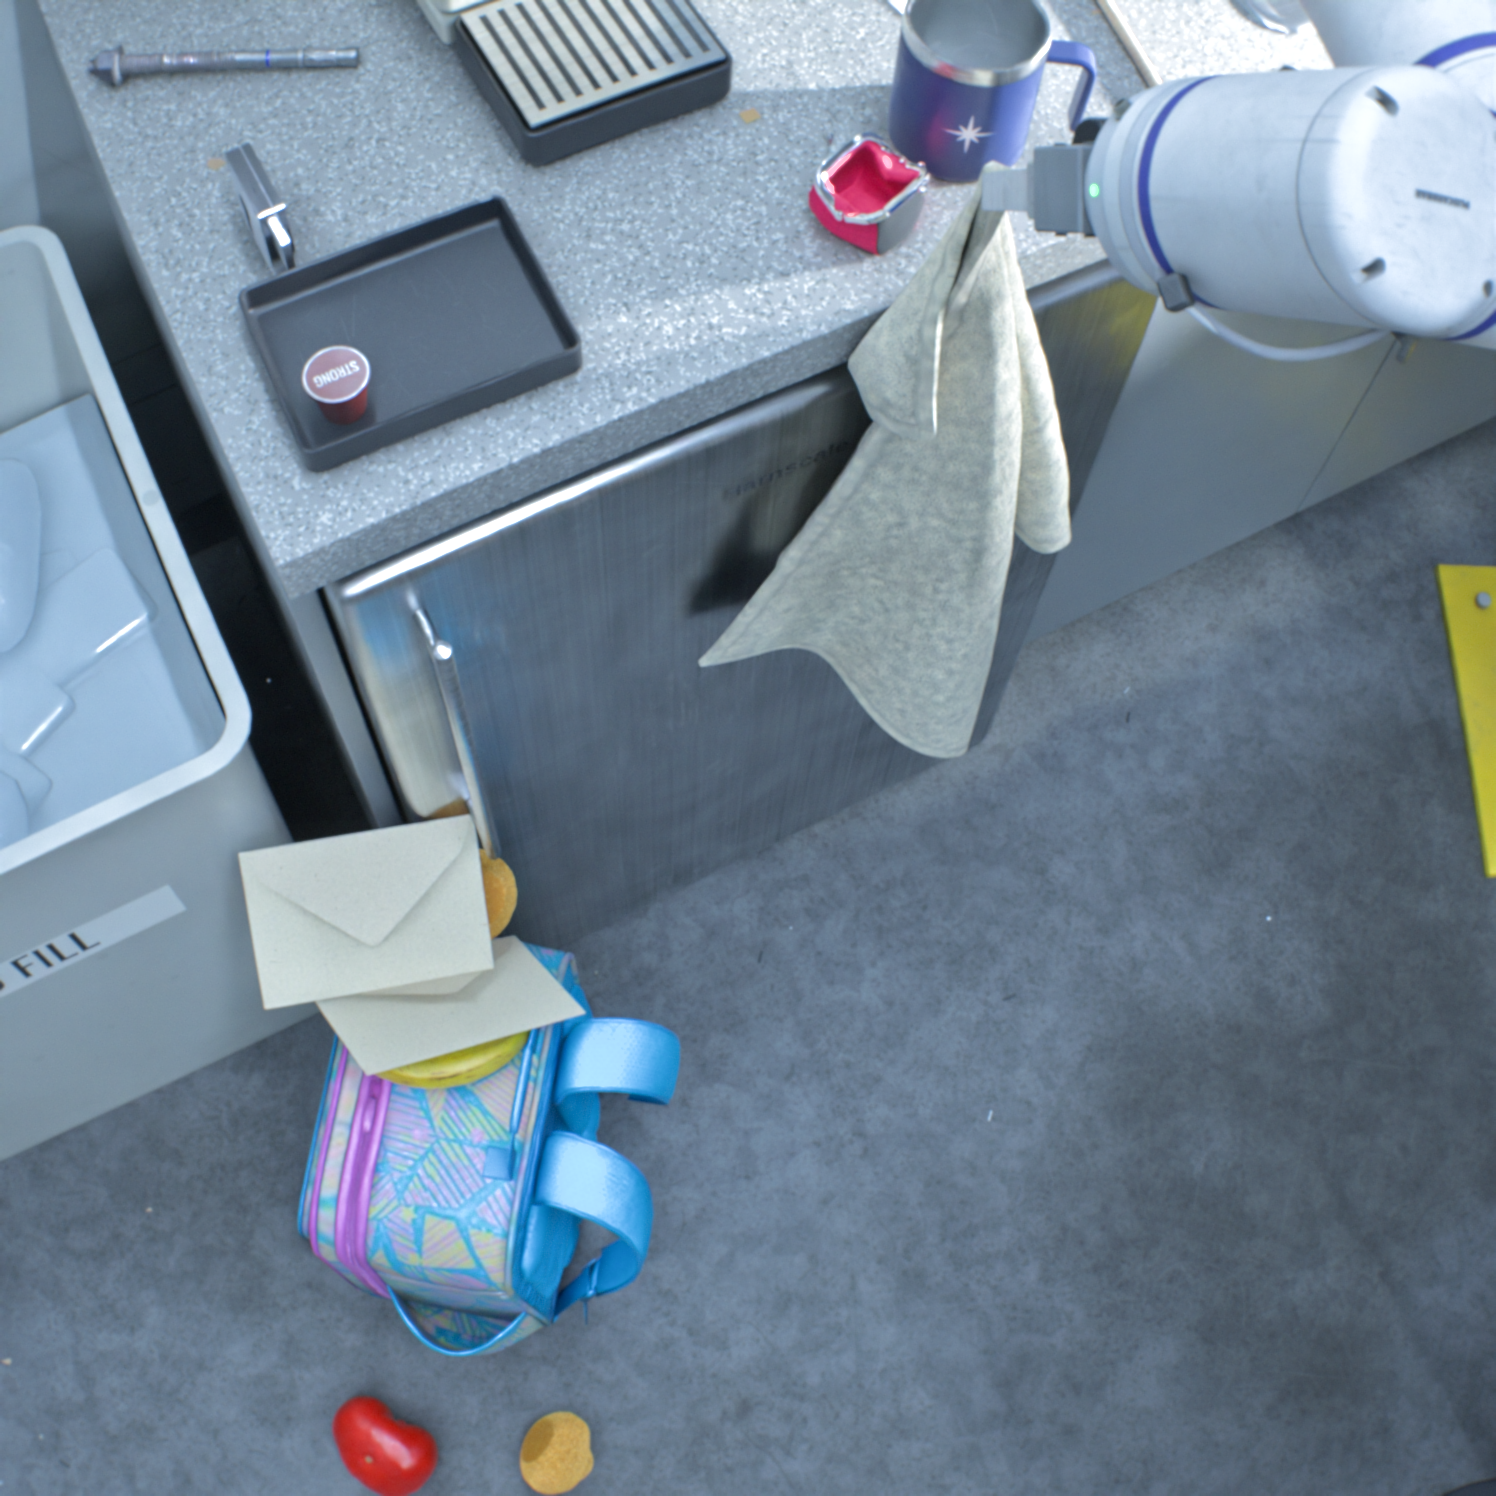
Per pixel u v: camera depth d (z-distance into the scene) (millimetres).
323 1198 1299
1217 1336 1654
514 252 1005
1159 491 1588
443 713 1174
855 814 1859
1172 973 1802
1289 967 1807
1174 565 1792
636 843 1585
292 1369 1614
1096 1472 1600
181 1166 1686
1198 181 650
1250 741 1908
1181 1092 1752
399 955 1318
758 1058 1754
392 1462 1526
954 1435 1612
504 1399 1613
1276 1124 1741
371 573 998
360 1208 1298
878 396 1009
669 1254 1674
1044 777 1883
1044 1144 1728
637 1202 1343
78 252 1465
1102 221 723
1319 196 587
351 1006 1310
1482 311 645
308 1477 1572
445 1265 1308
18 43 1232
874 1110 1737
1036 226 787
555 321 985
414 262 1001
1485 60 671
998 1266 1679
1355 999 1795
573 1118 1506
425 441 958
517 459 955
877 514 1117
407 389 966
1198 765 1894
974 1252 1684
